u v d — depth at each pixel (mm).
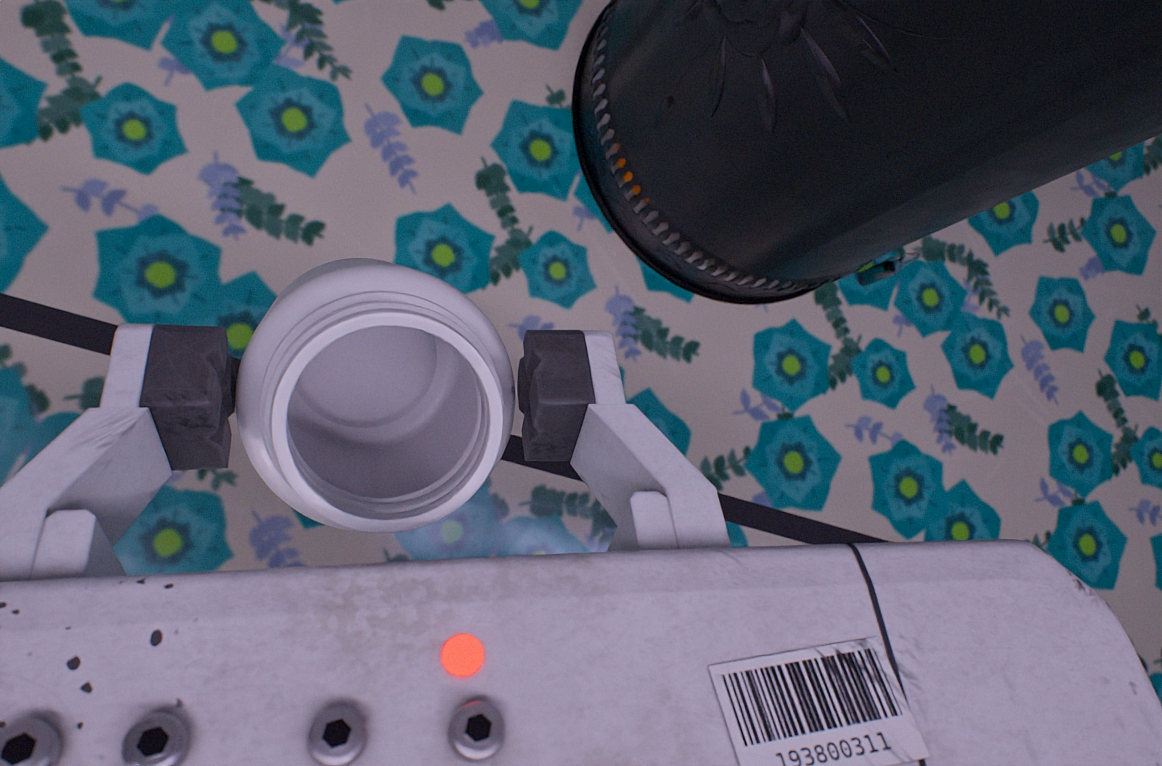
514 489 462
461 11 487
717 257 464
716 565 120
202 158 434
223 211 434
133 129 426
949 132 318
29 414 397
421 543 443
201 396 132
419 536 444
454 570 113
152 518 407
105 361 409
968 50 284
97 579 107
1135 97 283
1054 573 127
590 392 144
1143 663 579
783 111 352
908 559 125
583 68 498
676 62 391
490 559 116
